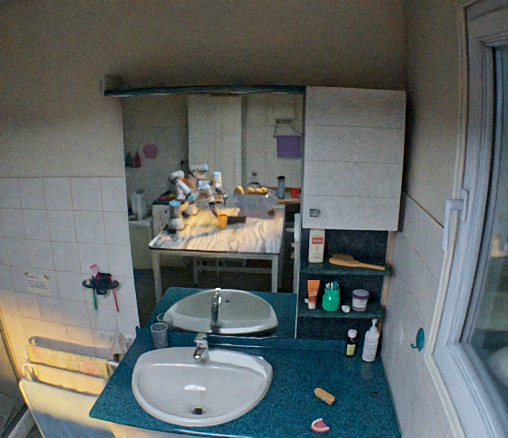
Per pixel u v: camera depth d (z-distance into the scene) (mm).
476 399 706
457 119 984
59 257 1826
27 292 1904
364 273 1557
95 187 1716
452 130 1025
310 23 1475
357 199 1450
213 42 1525
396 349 1487
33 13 1528
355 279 1703
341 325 1767
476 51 754
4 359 2073
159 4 1496
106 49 1560
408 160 1486
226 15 1492
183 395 1642
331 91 1358
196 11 1495
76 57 1577
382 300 1744
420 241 1290
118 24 1528
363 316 1607
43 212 1772
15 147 1708
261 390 1496
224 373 1649
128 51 1557
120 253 1788
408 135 1481
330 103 1369
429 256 1190
